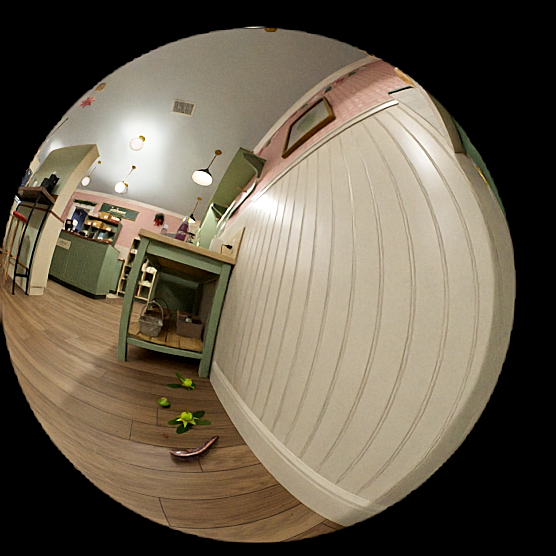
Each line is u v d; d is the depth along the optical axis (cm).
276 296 53.8
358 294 28.4
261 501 12.2
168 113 104.4
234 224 140.4
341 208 36.8
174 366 91.1
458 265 10.4
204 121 130.4
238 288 86.3
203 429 42.1
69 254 132.3
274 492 16.0
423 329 15.0
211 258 97.9
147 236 76.3
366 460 11.2
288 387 36.7
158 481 10.7
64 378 20.8
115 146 133.5
